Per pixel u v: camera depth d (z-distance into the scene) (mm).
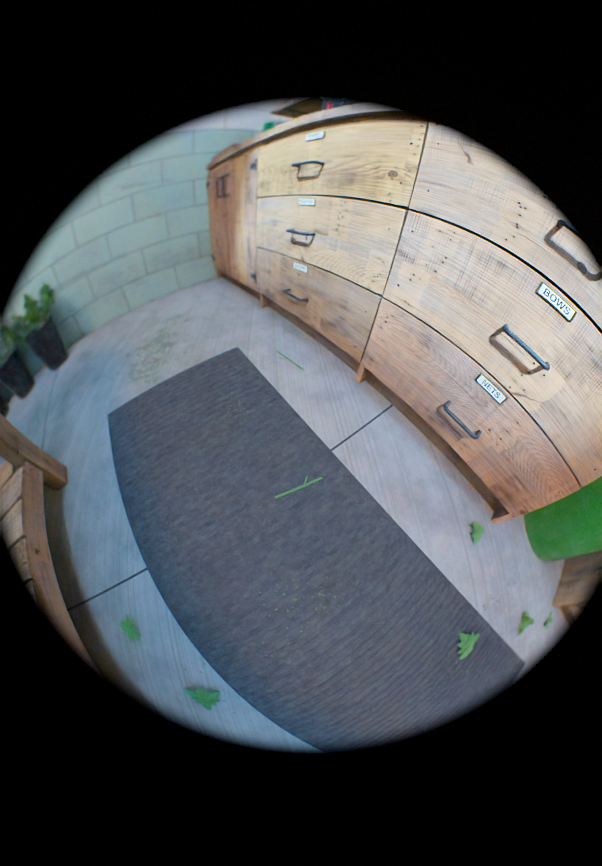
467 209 192
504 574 400
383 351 572
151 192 521
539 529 418
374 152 206
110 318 950
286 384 728
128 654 196
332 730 150
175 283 1135
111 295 851
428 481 575
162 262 954
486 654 245
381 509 517
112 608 263
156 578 348
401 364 545
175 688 178
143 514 430
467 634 299
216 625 316
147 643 240
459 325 360
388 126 127
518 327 255
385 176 245
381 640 323
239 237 786
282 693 228
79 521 363
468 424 454
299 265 625
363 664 285
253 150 371
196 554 405
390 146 174
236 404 654
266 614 350
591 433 180
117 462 491
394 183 248
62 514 350
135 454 516
